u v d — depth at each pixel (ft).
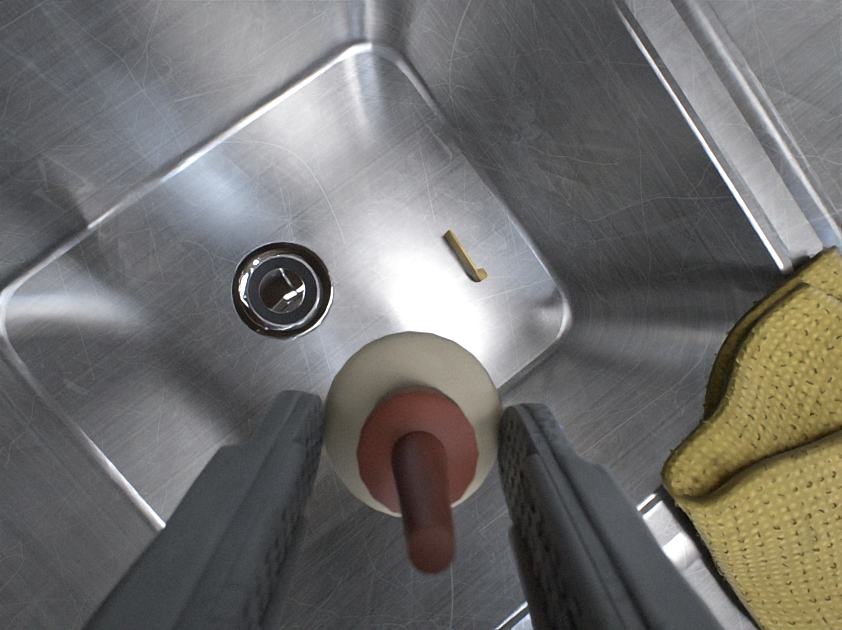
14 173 0.706
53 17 0.548
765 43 0.518
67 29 0.571
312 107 0.993
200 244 0.972
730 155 0.508
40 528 0.759
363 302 1.021
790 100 0.525
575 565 0.174
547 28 0.596
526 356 1.074
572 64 0.601
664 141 0.556
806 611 0.474
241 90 0.893
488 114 0.863
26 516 0.751
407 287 1.032
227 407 0.990
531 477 0.232
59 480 0.848
